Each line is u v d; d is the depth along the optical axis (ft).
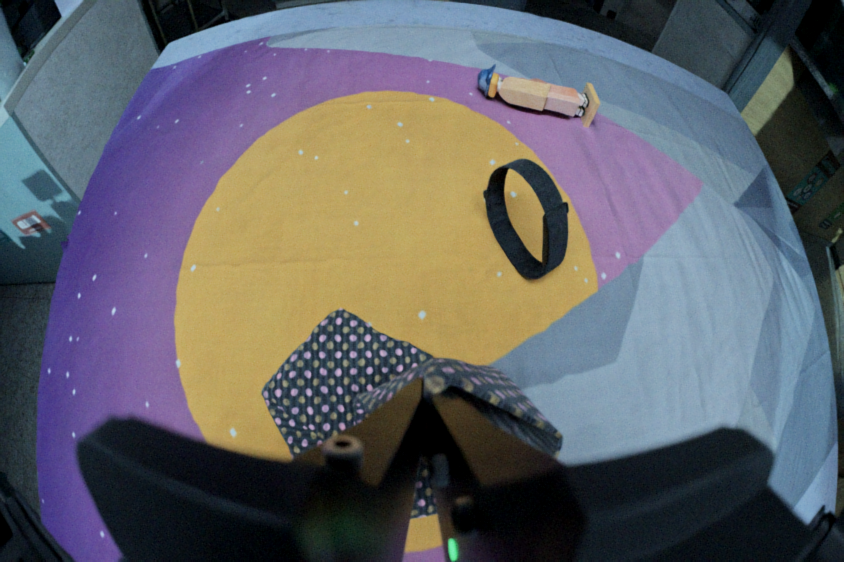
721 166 1.155
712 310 0.836
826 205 3.573
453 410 0.228
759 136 2.663
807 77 1.478
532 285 0.804
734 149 1.261
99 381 0.580
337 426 0.623
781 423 0.692
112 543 0.416
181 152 0.882
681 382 0.738
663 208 0.966
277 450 0.610
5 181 0.959
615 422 0.690
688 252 0.910
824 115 1.380
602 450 0.664
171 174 0.846
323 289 0.753
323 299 0.744
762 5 1.716
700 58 2.915
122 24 1.679
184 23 4.003
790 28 1.208
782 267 0.984
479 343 0.739
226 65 1.071
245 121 0.942
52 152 1.226
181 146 0.892
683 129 1.199
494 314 0.768
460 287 0.785
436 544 0.571
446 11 1.309
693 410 0.708
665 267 0.873
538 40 1.282
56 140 1.246
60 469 0.436
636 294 0.825
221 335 0.685
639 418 0.696
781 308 0.889
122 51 1.829
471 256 0.818
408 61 1.106
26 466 1.645
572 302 0.797
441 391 0.270
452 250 0.820
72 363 0.573
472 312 0.765
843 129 1.300
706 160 1.141
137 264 0.721
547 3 6.754
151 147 0.888
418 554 0.560
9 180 0.991
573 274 0.827
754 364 0.776
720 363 0.768
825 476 0.571
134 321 0.662
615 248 0.874
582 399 0.708
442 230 0.838
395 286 0.772
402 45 1.149
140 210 0.787
